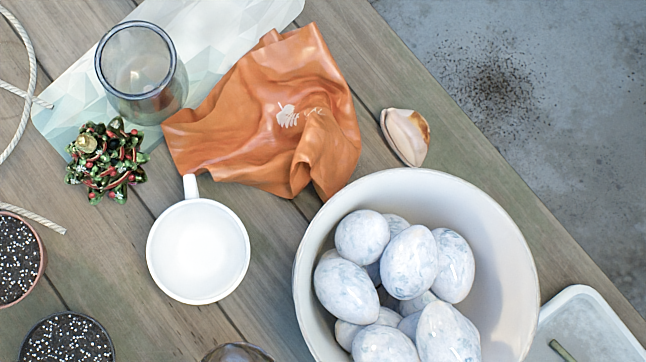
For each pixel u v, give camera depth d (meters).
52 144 0.740
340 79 0.685
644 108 1.534
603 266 1.471
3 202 0.731
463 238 0.594
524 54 1.566
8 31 0.768
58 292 0.712
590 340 0.685
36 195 0.732
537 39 1.572
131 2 0.771
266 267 0.710
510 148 1.526
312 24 0.682
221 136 0.706
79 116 0.745
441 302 0.535
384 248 0.581
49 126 0.744
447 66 1.566
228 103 0.697
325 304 0.576
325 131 0.658
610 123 1.530
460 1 1.595
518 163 1.519
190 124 0.679
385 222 0.576
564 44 1.568
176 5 0.766
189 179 0.667
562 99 1.544
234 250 0.696
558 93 1.547
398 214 0.655
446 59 1.569
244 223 0.720
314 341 0.534
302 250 0.543
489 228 0.562
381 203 0.624
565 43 1.568
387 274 0.563
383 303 0.663
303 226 0.717
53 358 0.632
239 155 0.728
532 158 1.520
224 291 0.650
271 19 0.760
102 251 0.718
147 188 0.730
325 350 0.542
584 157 1.517
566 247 0.705
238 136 0.715
